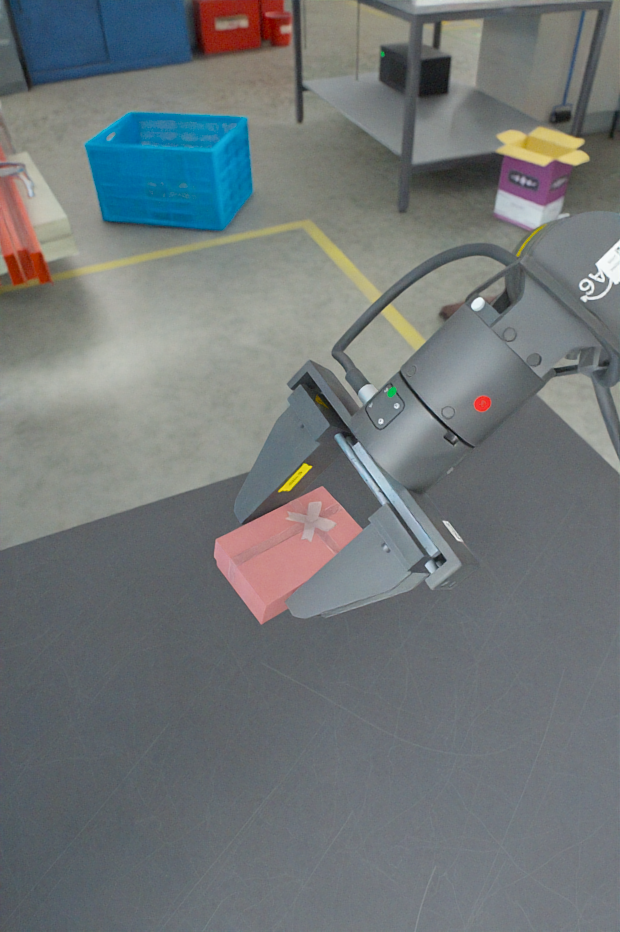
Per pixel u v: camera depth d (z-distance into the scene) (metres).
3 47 4.410
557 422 0.909
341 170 3.357
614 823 0.544
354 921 0.501
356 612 0.702
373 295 2.466
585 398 2.011
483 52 3.574
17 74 4.557
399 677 0.648
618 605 0.698
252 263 2.669
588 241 0.263
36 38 4.587
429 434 0.308
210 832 0.550
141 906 0.511
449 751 0.594
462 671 0.650
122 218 2.967
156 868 0.531
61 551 0.771
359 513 0.801
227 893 0.517
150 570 0.749
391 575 0.318
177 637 0.686
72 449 1.908
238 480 0.846
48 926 0.501
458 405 0.301
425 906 0.506
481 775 0.578
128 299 2.497
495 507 0.802
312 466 0.371
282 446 0.371
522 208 2.794
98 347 2.274
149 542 0.778
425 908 0.505
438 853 0.534
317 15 6.289
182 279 2.593
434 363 0.305
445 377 0.301
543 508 0.799
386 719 0.618
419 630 0.685
